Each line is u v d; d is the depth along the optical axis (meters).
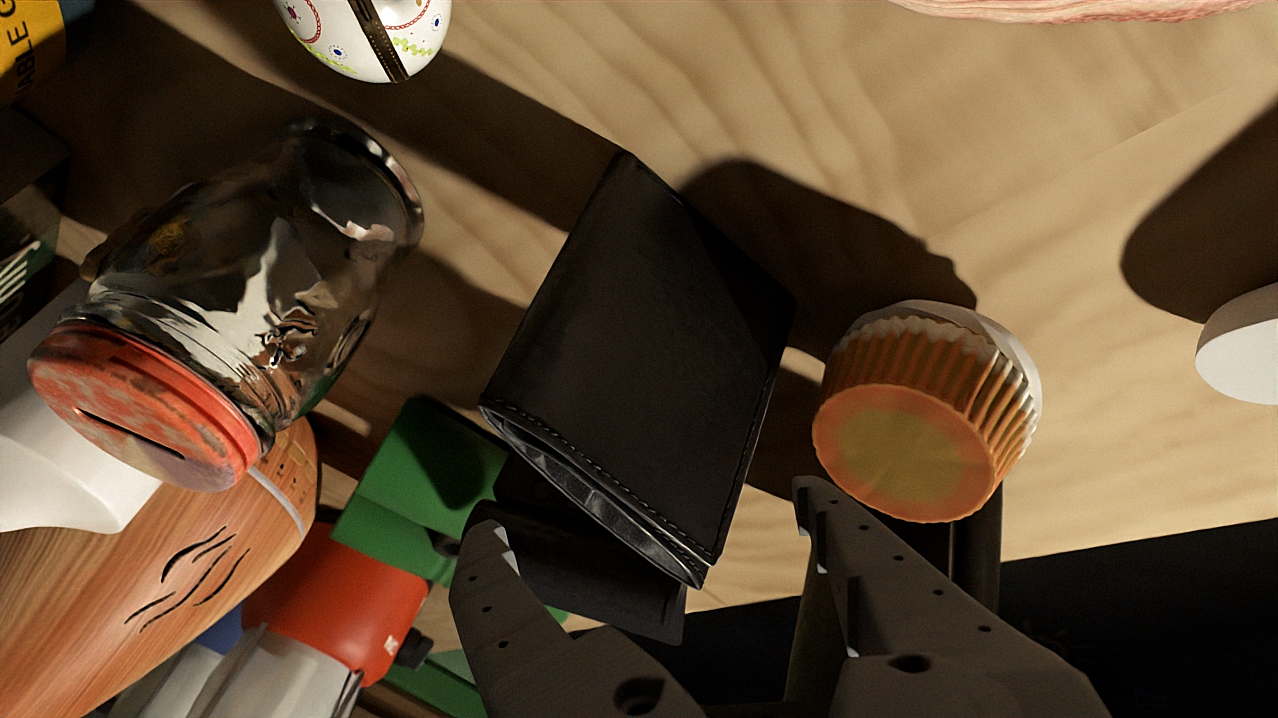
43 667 0.331
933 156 0.214
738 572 0.430
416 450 0.363
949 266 0.239
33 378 0.212
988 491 0.222
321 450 0.481
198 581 0.368
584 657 0.096
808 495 0.150
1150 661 2.261
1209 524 0.288
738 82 0.215
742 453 0.227
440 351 0.359
